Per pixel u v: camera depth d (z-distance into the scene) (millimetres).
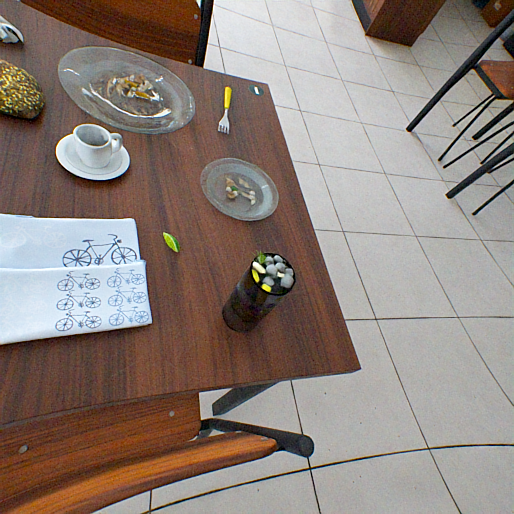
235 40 2567
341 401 1349
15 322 433
